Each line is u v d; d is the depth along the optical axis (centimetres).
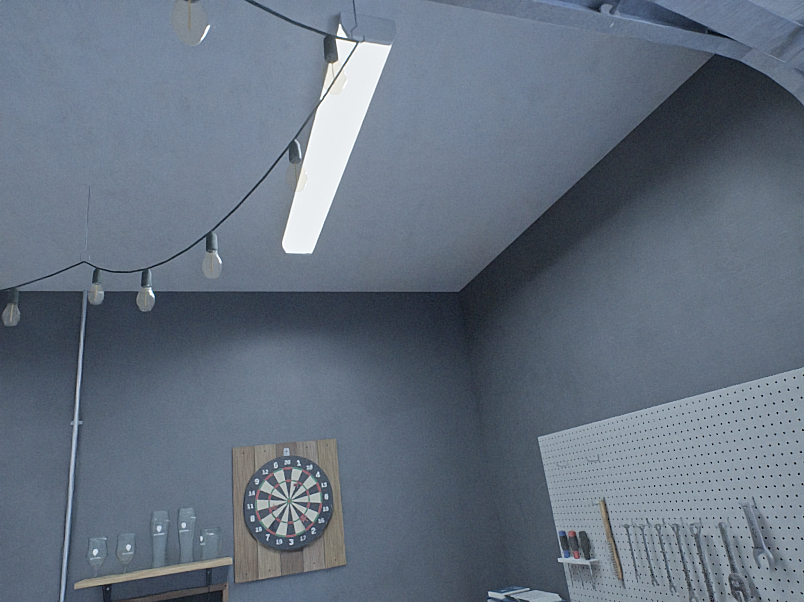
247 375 279.1
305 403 283.1
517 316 272.1
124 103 156.3
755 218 154.7
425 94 167.6
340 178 196.6
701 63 170.1
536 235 256.1
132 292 276.2
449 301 330.6
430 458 293.1
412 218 240.4
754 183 155.0
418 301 324.1
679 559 177.4
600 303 215.0
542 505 253.1
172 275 264.9
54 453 242.4
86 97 152.6
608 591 208.7
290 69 151.7
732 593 155.4
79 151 173.2
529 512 263.3
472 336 318.1
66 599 226.2
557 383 241.5
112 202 201.4
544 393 250.9
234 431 268.0
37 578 225.8
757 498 152.3
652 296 190.1
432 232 255.5
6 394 244.7
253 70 150.5
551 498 242.3
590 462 217.6
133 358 265.6
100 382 257.7
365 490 277.1
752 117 155.5
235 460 262.2
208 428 264.9
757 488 152.2
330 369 293.4
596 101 180.8
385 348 307.3
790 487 143.8
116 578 217.8
